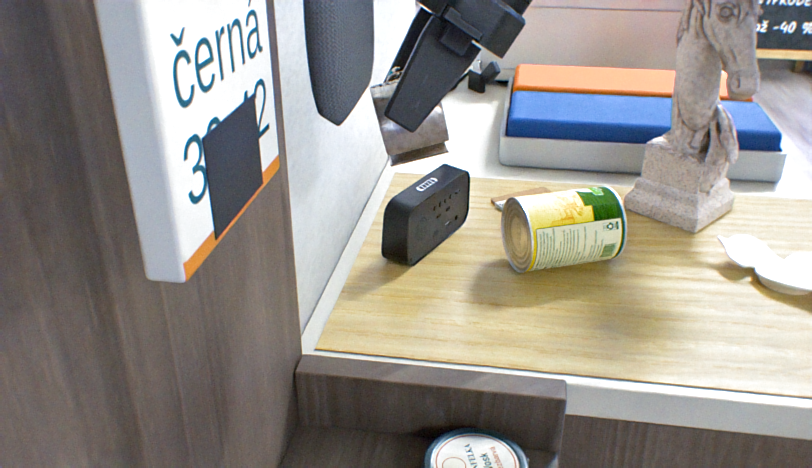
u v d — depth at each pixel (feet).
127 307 1.043
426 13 1.543
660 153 2.783
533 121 3.238
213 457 1.401
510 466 1.712
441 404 1.860
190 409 1.281
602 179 3.204
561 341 2.160
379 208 2.936
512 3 1.323
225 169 0.700
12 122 0.779
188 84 0.613
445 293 2.387
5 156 0.773
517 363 2.069
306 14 1.042
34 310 0.840
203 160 0.653
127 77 0.558
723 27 2.415
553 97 3.506
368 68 1.231
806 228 2.793
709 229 2.783
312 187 2.218
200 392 1.317
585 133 3.219
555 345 2.143
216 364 1.380
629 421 2.028
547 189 3.064
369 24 1.202
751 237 2.578
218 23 0.662
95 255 0.953
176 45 0.587
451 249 2.643
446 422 1.884
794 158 11.385
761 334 2.193
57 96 0.851
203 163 0.654
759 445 1.996
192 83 0.620
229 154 0.707
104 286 0.980
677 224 2.791
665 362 2.075
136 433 1.097
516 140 3.251
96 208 0.947
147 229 0.619
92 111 0.922
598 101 3.454
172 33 0.579
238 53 0.713
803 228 2.793
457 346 2.138
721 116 2.656
